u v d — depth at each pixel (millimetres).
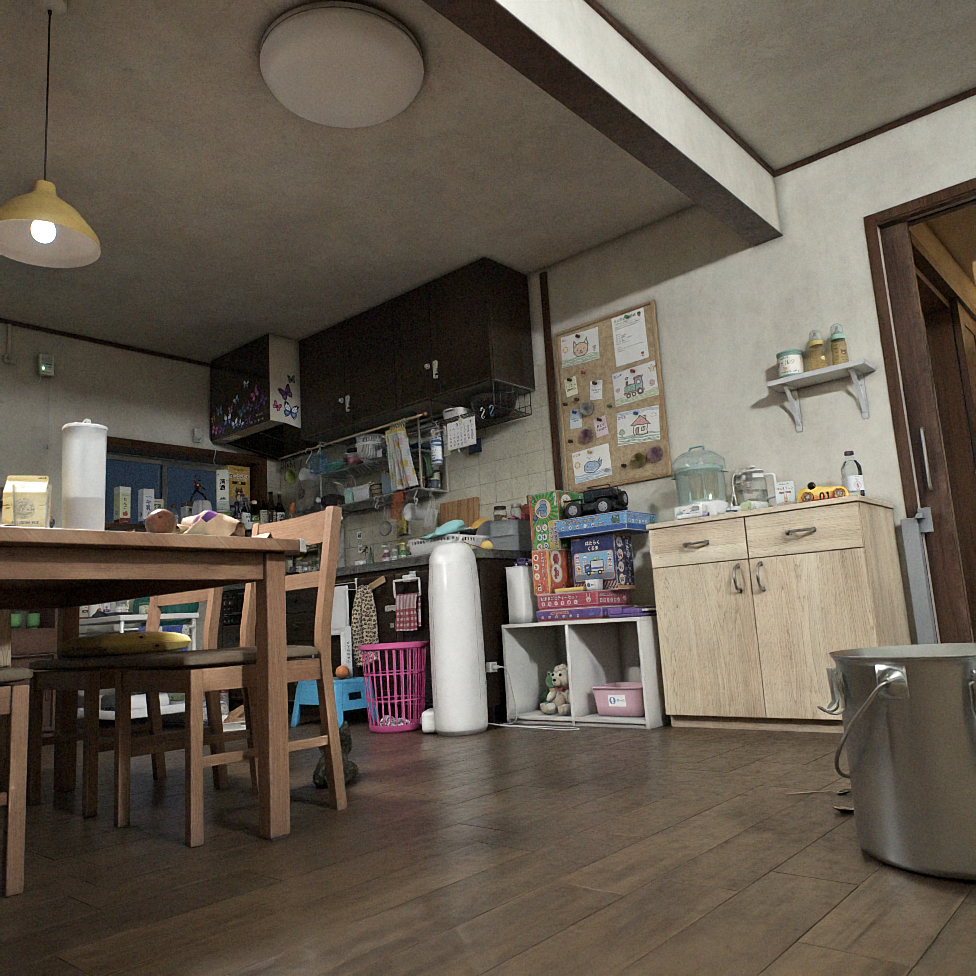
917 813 1375
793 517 3044
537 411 4465
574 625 3650
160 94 2894
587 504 3824
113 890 1567
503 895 1402
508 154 3396
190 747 1889
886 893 1300
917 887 1319
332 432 5140
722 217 3410
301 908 1399
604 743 3008
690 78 2983
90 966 1201
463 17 2198
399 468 4773
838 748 1488
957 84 3113
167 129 3093
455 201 3747
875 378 3305
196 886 1561
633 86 2717
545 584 3791
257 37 2647
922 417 3217
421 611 4128
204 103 2957
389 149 3310
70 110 2950
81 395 5036
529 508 4021
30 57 2675
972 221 4266
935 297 4203
